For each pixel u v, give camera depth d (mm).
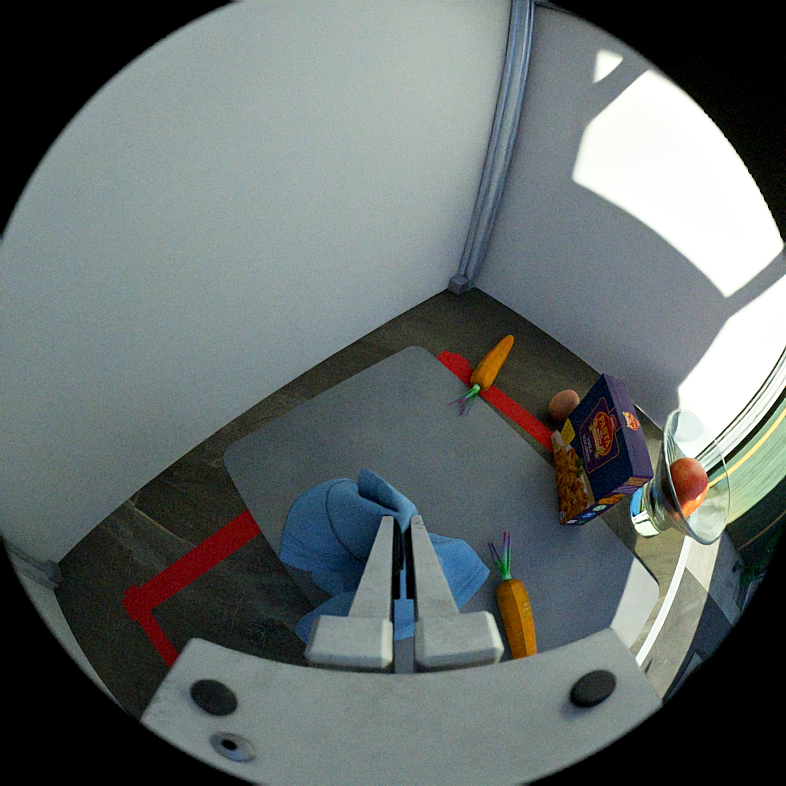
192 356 267
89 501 216
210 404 322
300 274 313
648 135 184
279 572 266
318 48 126
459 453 368
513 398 433
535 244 456
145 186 131
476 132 332
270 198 226
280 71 130
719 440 303
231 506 301
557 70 203
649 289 340
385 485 123
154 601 206
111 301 164
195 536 271
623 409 265
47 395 135
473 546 298
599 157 277
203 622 211
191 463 323
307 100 171
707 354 292
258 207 223
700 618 613
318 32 108
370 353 459
